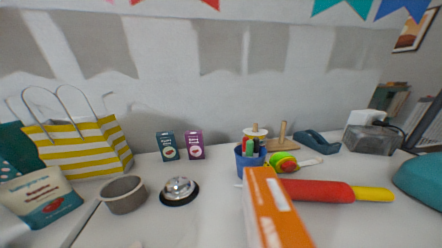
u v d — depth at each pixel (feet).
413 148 1.584
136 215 0.904
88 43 1.192
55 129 0.999
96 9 1.113
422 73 6.250
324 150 1.508
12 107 1.276
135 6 1.153
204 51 1.405
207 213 0.905
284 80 1.732
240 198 1.010
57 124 1.196
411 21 6.289
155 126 1.642
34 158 1.224
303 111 2.011
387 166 1.315
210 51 1.417
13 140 1.114
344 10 1.517
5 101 1.246
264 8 1.352
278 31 1.469
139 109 1.519
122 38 1.225
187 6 1.223
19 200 0.748
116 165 1.222
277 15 1.402
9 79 1.187
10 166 1.061
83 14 1.110
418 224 0.805
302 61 1.672
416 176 0.929
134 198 0.913
